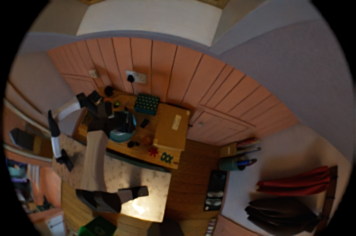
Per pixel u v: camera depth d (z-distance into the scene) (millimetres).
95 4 134
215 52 309
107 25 215
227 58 338
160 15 223
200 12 217
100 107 313
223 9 195
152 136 709
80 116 1222
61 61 405
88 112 617
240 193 1032
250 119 759
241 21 96
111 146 611
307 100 176
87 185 152
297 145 517
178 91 678
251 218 571
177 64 482
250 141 1027
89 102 439
